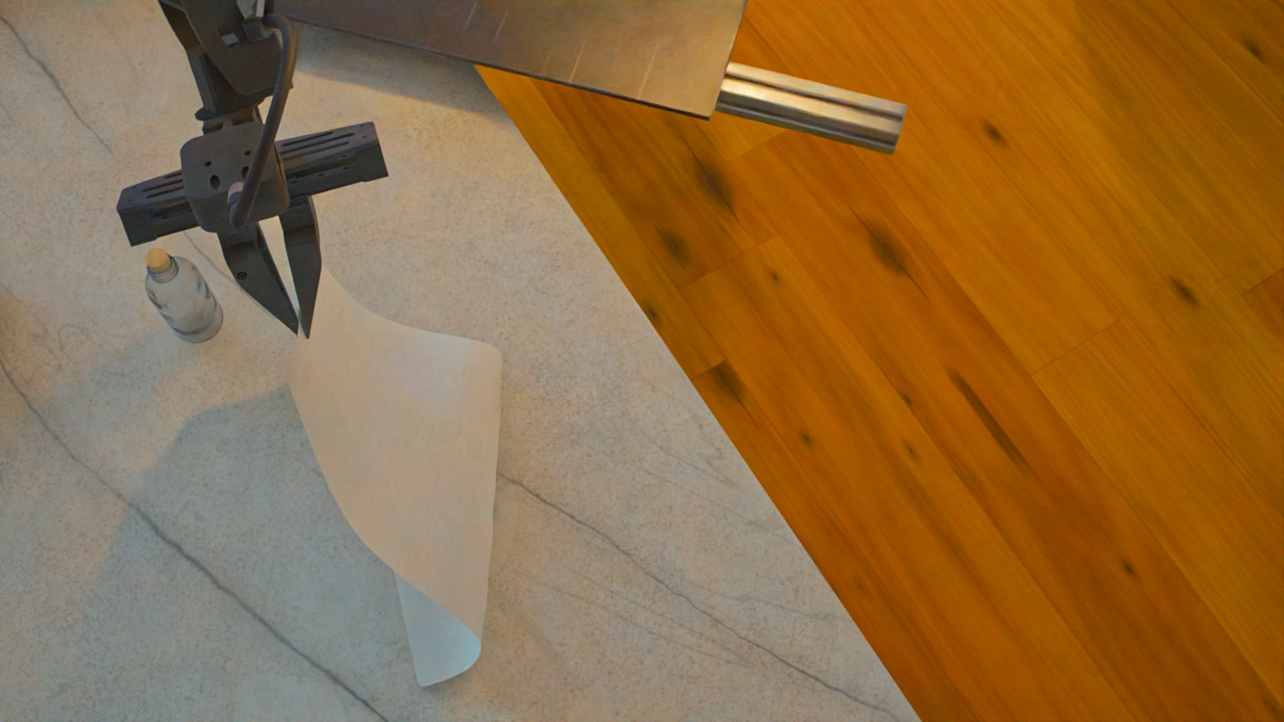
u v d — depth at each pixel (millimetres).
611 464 943
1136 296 1946
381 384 913
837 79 2094
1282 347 1914
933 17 2141
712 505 931
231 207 618
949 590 1777
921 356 1909
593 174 2027
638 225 1993
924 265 1966
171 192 732
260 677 885
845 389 1890
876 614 1765
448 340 956
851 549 1800
